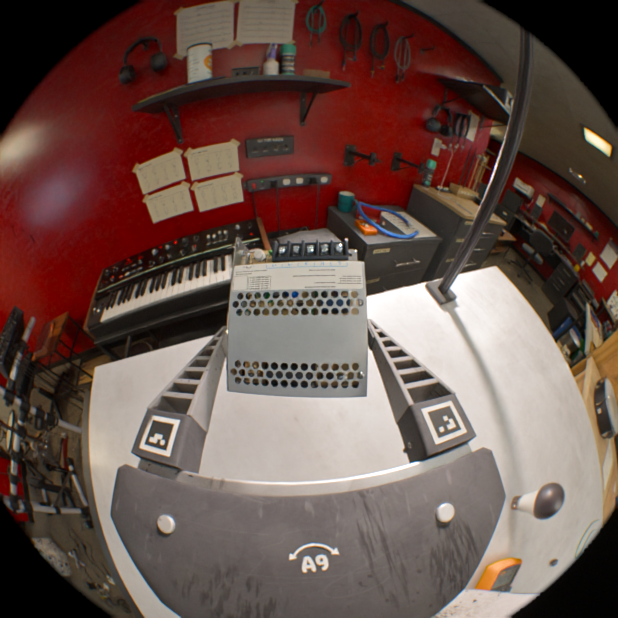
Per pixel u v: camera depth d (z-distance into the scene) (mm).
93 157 304
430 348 306
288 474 193
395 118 634
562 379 237
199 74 233
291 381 113
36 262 358
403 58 326
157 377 253
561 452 128
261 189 775
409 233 857
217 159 619
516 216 1984
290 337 110
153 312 561
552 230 1629
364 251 811
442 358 294
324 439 222
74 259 546
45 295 506
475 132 680
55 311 619
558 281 1533
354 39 257
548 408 204
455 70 316
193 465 55
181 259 640
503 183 171
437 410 64
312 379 107
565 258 1339
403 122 655
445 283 364
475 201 1016
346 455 209
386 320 339
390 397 86
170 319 592
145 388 238
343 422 236
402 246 841
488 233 871
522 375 262
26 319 438
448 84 392
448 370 280
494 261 2162
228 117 488
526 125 577
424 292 390
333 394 105
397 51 294
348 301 118
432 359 293
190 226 806
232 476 184
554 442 151
